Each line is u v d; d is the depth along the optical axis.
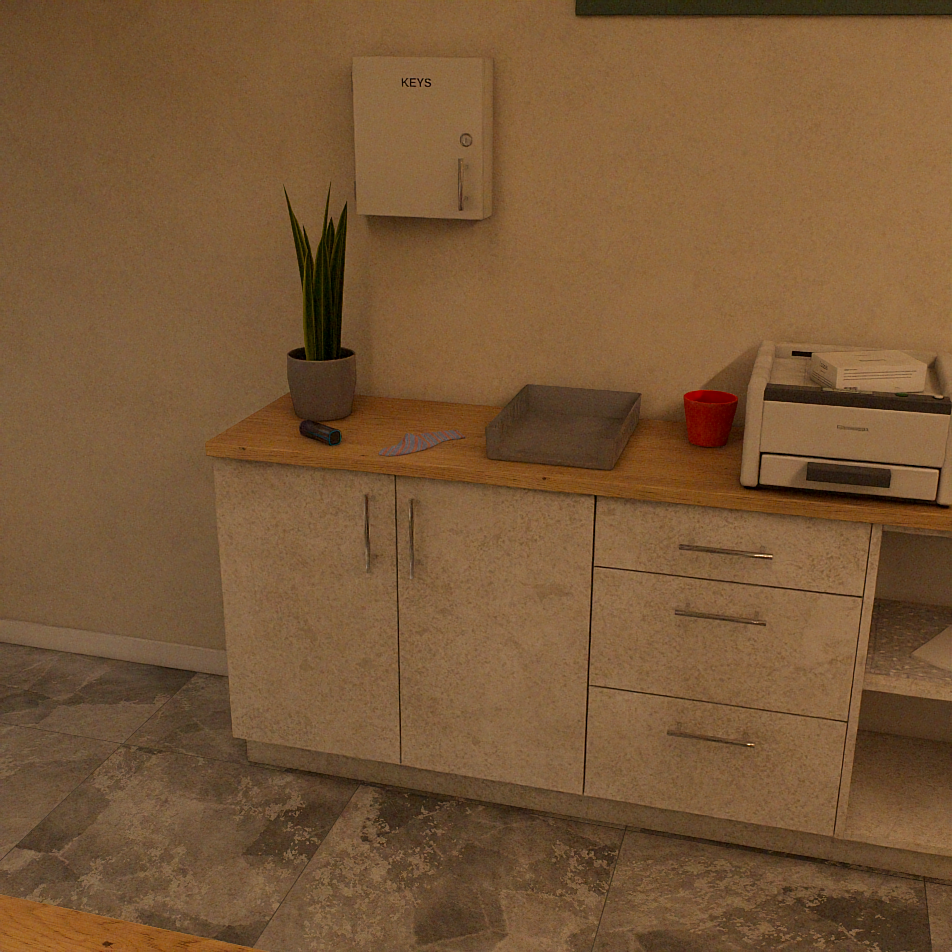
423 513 2.355
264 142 2.644
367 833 2.504
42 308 2.937
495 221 2.561
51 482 3.098
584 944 2.196
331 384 2.521
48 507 3.127
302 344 2.778
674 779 2.395
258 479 2.432
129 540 3.091
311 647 2.530
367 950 2.177
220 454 2.414
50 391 3.009
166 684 3.091
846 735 2.264
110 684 3.088
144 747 2.809
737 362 2.518
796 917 2.269
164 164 2.726
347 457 2.338
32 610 3.254
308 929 2.228
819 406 2.084
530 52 2.429
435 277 2.638
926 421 2.042
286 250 2.713
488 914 2.270
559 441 2.425
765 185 2.389
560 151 2.476
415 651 2.463
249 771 2.718
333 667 2.531
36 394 3.023
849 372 2.129
